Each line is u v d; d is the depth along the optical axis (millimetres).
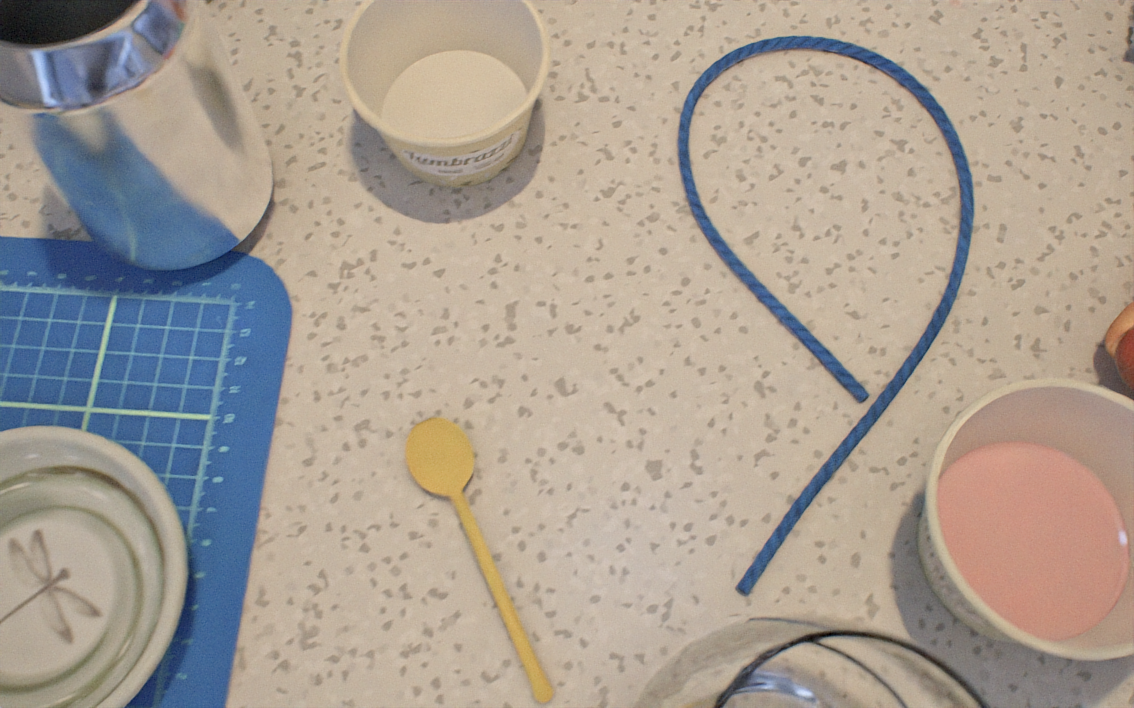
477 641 355
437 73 420
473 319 394
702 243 404
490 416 382
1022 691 348
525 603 359
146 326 392
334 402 384
